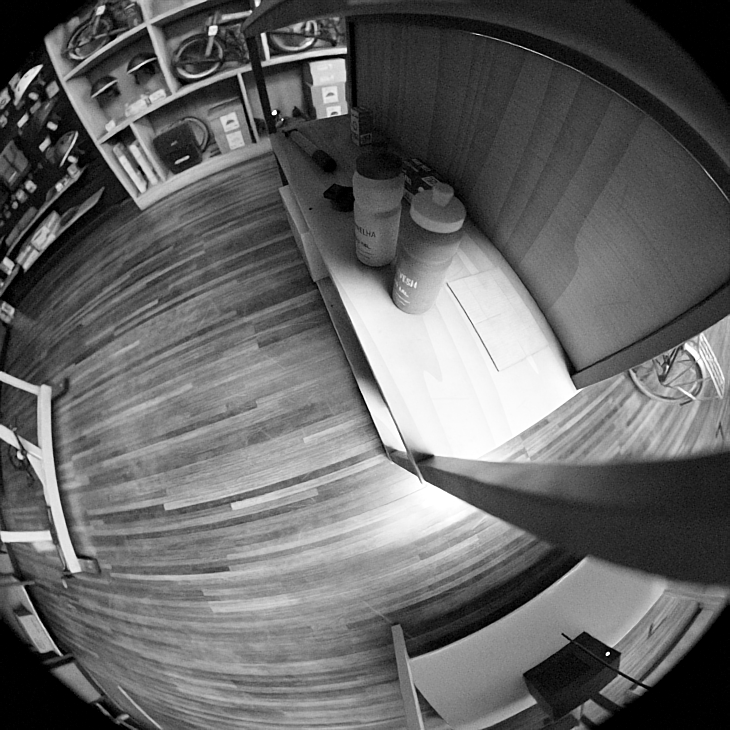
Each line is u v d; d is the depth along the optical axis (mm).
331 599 701
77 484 800
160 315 1141
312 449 916
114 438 911
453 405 373
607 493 53
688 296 141
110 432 921
